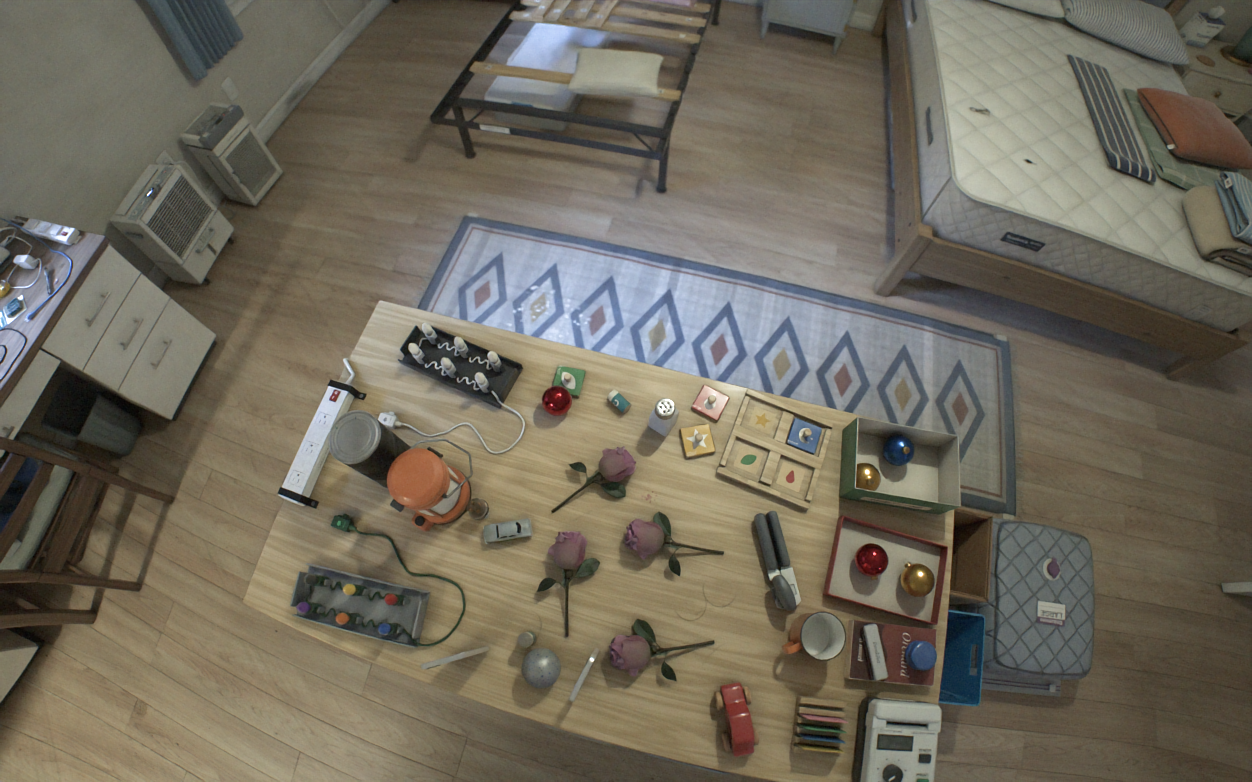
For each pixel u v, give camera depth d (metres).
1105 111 1.851
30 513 1.227
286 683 1.487
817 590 0.975
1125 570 1.649
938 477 1.066
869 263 2.218
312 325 2.056
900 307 2.124
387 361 1.172
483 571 0.984
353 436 0.890
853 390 1.956
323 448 1.055
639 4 3.072
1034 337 2.075
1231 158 1.647
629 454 1.042
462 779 1.399
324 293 2.123
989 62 1.951
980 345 2.047
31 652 1.385
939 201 1.740
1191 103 1.712
